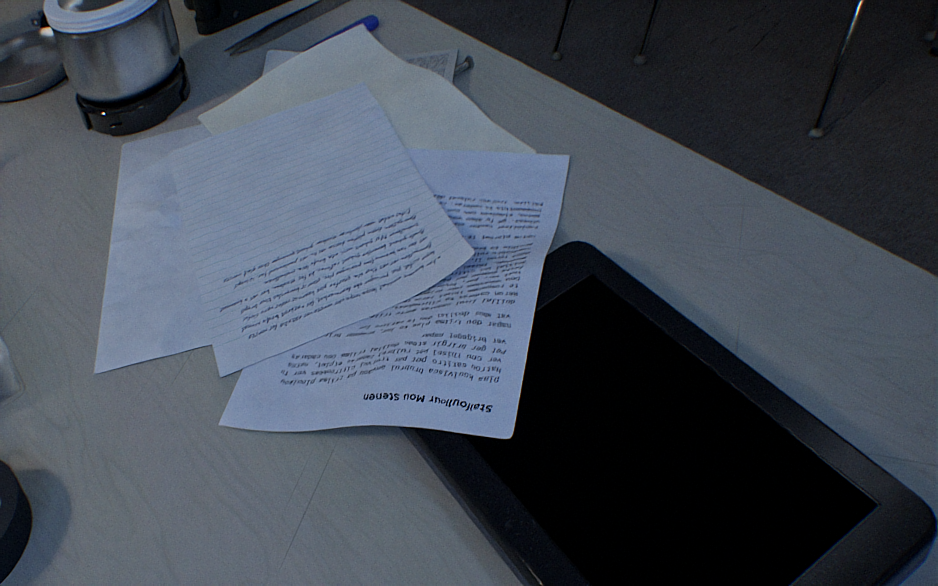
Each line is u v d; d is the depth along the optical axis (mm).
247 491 383
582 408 365
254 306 464
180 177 563
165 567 363
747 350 391
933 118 1772
